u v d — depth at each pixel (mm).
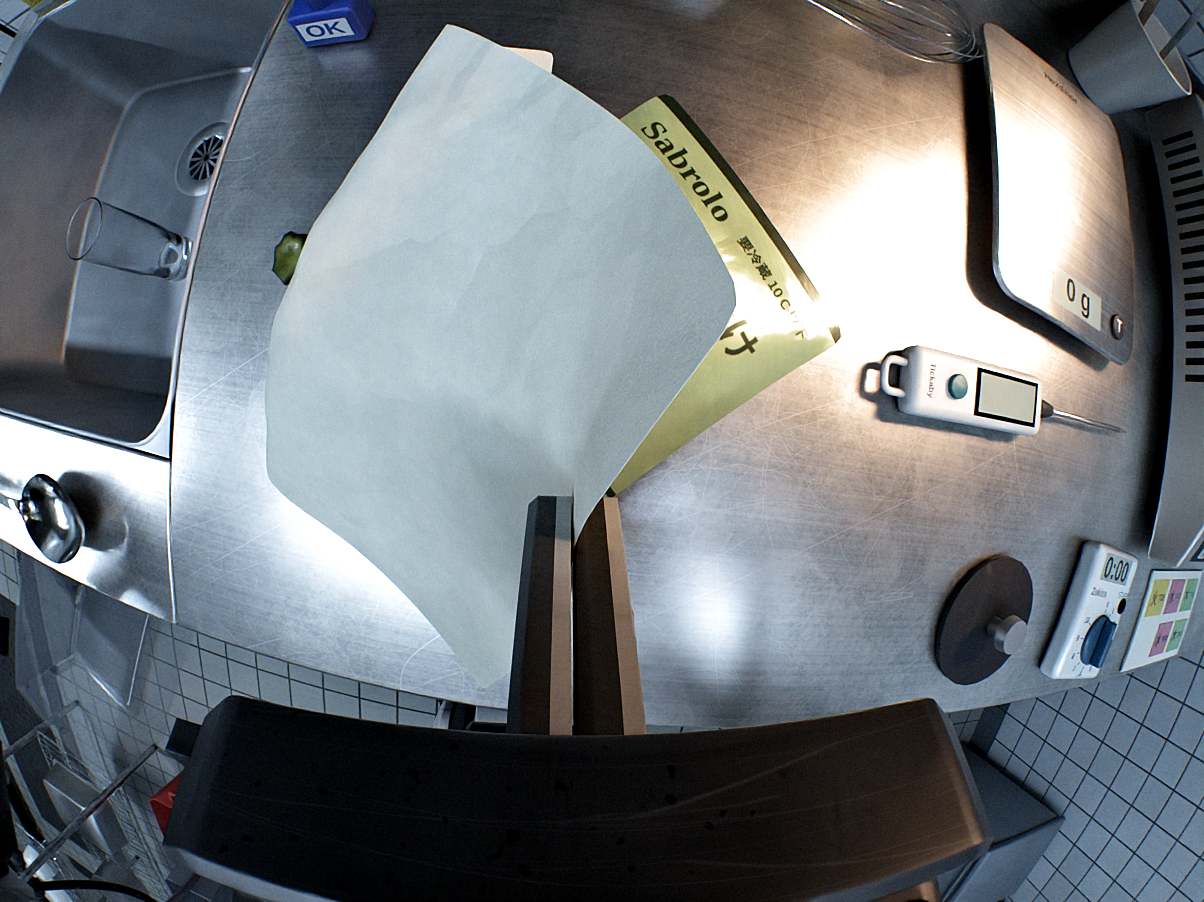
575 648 85
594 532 101
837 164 230
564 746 51
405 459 188
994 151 219
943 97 230
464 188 156
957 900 734
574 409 118
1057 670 254
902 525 251
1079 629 250
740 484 242
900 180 233
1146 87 173
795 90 225
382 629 236
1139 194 249
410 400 179
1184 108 176
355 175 173
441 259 163
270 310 217
